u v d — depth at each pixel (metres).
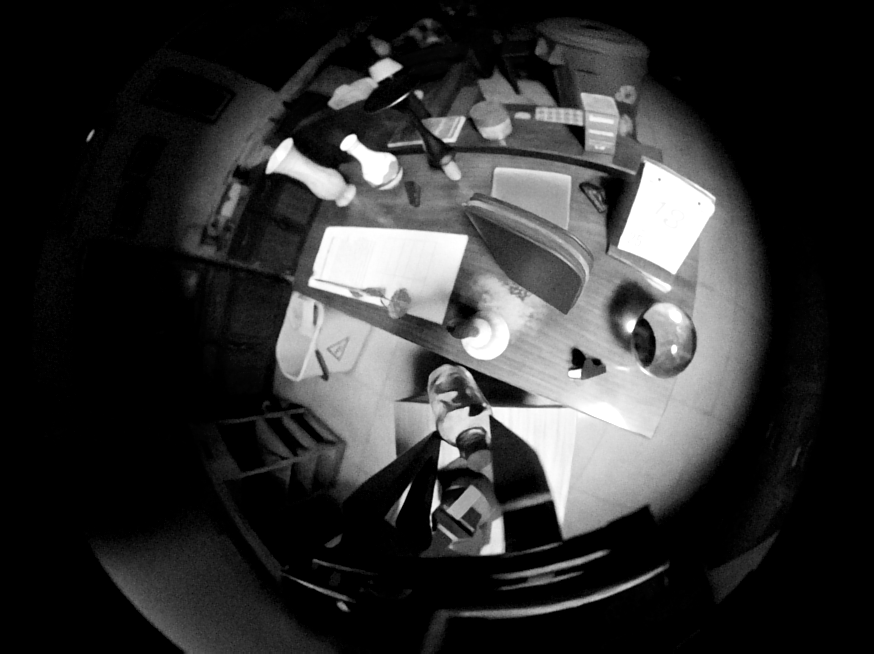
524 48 0.726
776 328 0.358
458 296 0.445
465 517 0.442
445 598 1.188
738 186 0.418
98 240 0.440
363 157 0.420
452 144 0.489
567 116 0.673
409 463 0.121
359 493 0.101
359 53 1.278
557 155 0.385
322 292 0.612
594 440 0.950
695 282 0.249
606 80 0.476
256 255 1.500
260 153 1.422
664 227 0.214
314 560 0.076
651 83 0.581
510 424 0.540
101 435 0.590
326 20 0.783
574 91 0.675
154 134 0.474
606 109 0.224
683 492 0.647
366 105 0.249
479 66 1.158
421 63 1.077
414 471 0.122
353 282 0.560
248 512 2.093
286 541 2.136
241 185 1.403
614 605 0.448
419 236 0.487
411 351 1.409
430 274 0.471
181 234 1.160
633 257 0.299
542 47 0.503
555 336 0.368
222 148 1.104
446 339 0.452
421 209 0.491
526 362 0.387
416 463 0.126
